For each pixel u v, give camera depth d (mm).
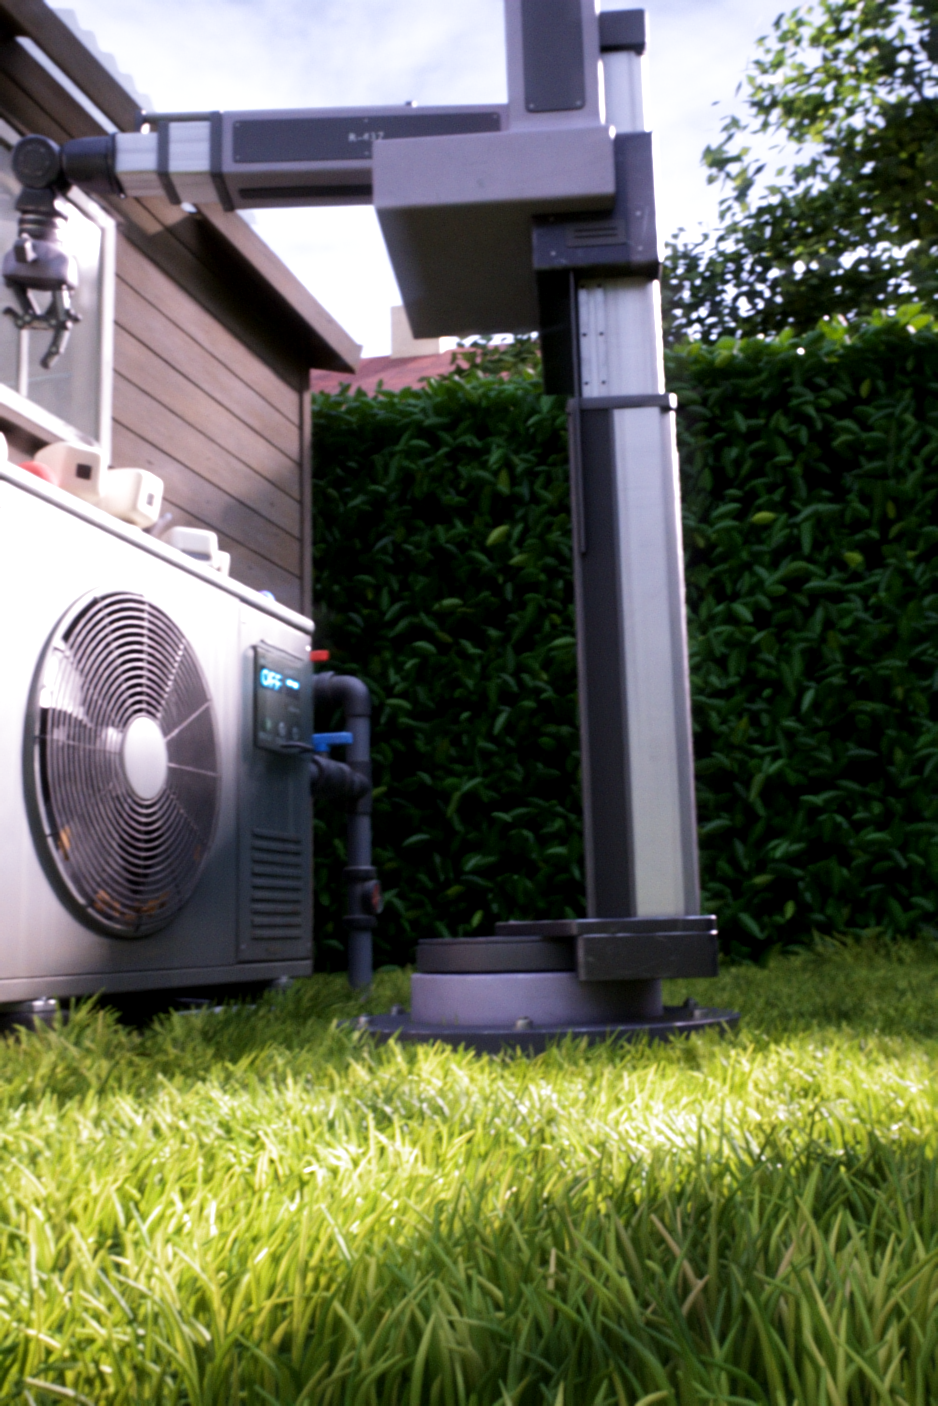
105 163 1771
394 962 4580
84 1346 417
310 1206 557
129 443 3208
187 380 3513
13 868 1612
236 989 2269
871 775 4227
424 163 1560
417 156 1562
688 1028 1420
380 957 4578
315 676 2908
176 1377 448
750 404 4529
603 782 1474
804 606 4309
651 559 1513
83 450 1952
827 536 4343
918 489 4250
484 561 4621
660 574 1509
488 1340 402
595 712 1488
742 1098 1023
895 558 4227
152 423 3320
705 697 4365
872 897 4092
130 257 3278
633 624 1502
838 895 4149
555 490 4580
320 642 4765
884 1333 421
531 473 4717
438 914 4473
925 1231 546
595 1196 590
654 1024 1405
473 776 4565
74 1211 631
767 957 4163
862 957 3770
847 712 4242
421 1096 950
